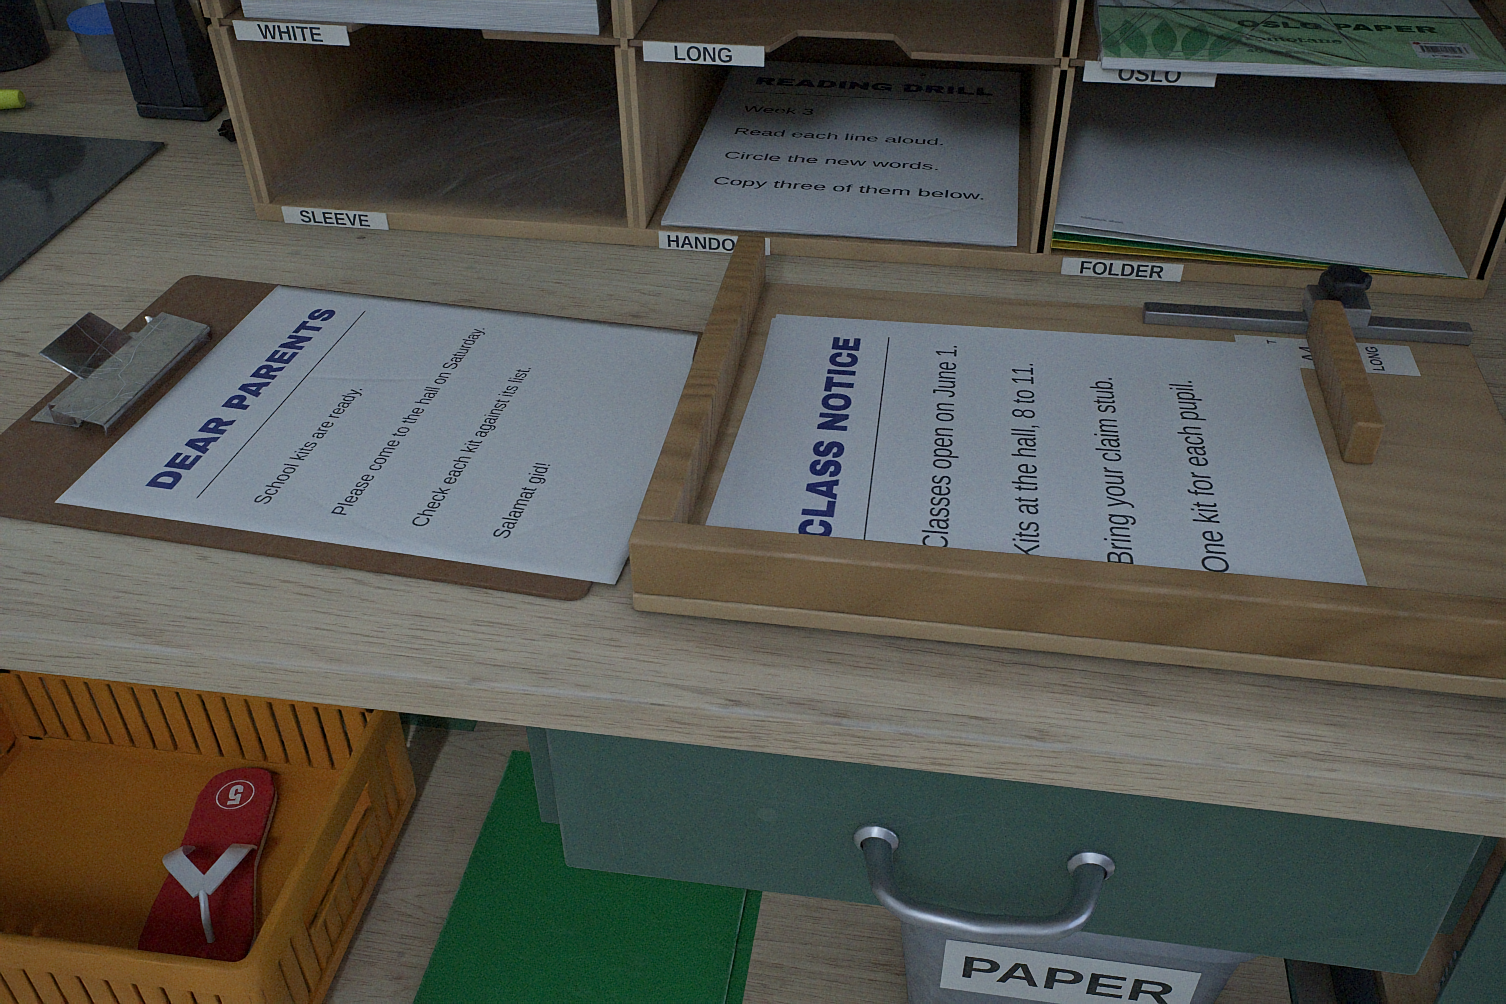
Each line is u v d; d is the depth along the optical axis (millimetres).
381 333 780
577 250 864
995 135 952
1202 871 609
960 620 570
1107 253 828
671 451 621
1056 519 626
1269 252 809
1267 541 613
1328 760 530
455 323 788
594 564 620
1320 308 728
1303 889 605
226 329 786
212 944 1019
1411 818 529
